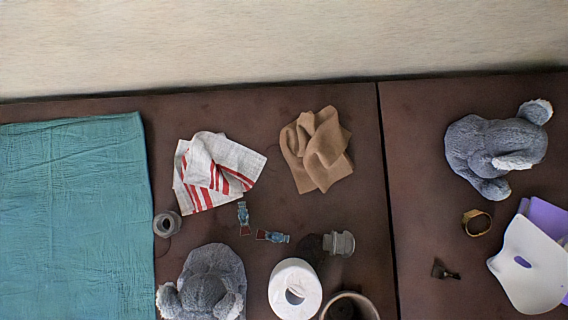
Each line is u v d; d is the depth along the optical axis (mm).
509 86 832
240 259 736
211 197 782
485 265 765
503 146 643
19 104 844
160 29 576
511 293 716
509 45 726
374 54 737
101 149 800
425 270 764
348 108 817
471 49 737
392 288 782
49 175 792
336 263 768
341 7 543
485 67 854
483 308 753
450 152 756
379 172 815
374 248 777
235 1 509
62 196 785
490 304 754
